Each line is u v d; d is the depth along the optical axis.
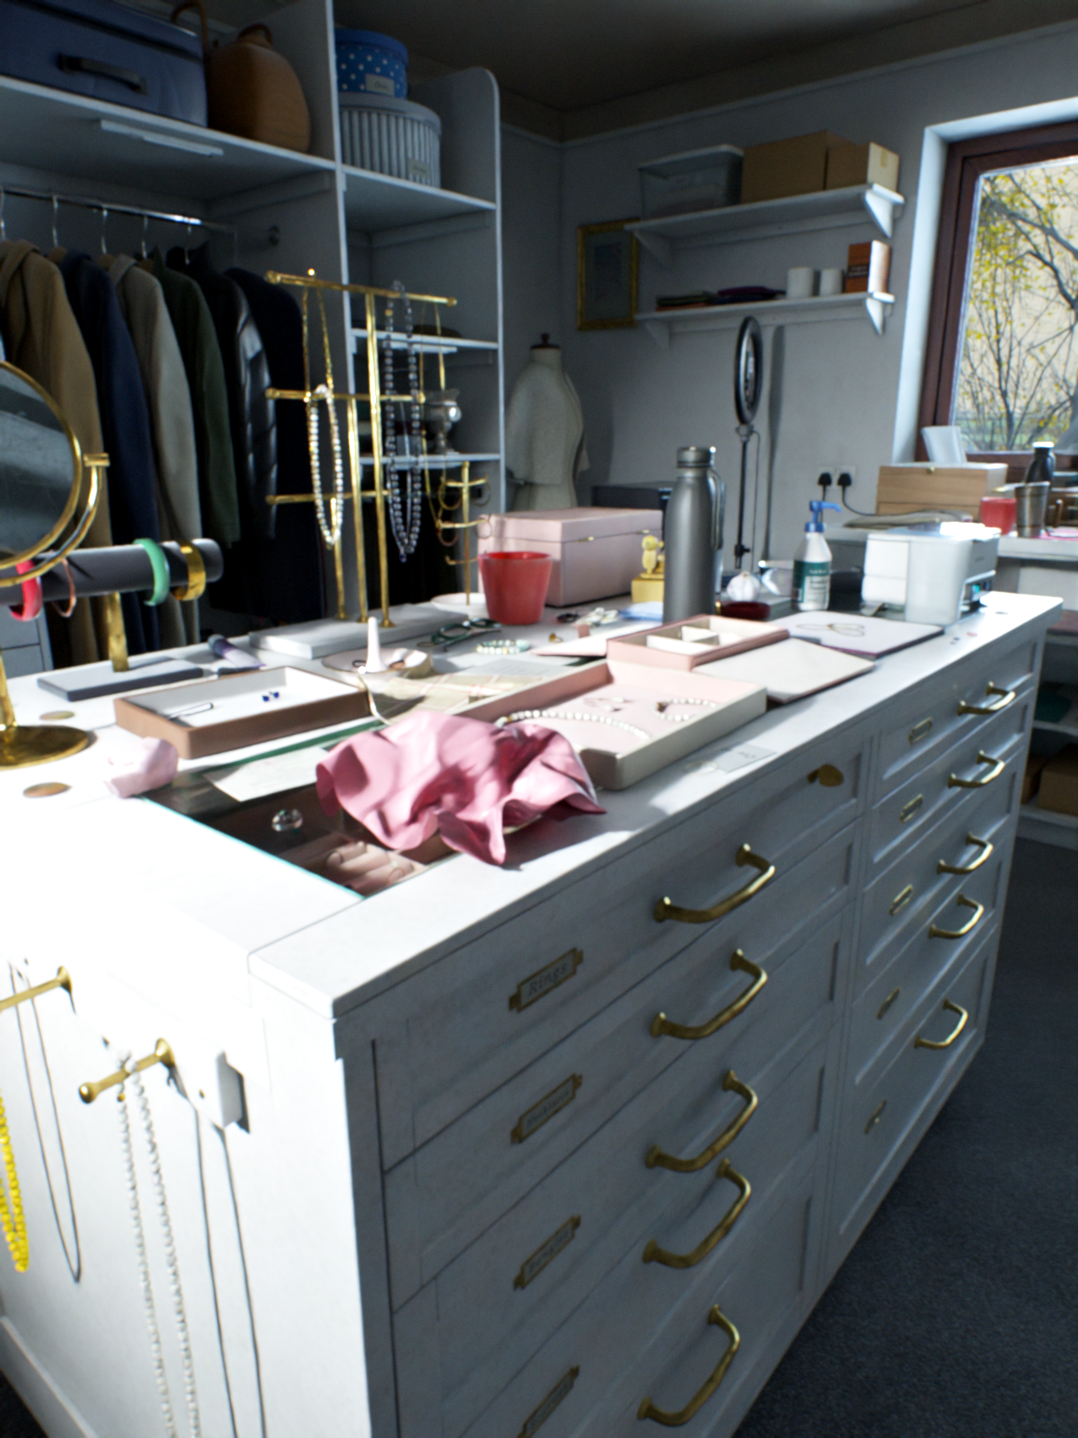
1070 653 3.138
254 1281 0.656
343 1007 0.476
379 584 3.087
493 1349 0.681
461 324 3.140
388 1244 0.561
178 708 0.944
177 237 2.797
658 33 3.053
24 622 2.103
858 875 1.084
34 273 2.085
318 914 0.552
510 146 3.732
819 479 3.540
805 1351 1.291
